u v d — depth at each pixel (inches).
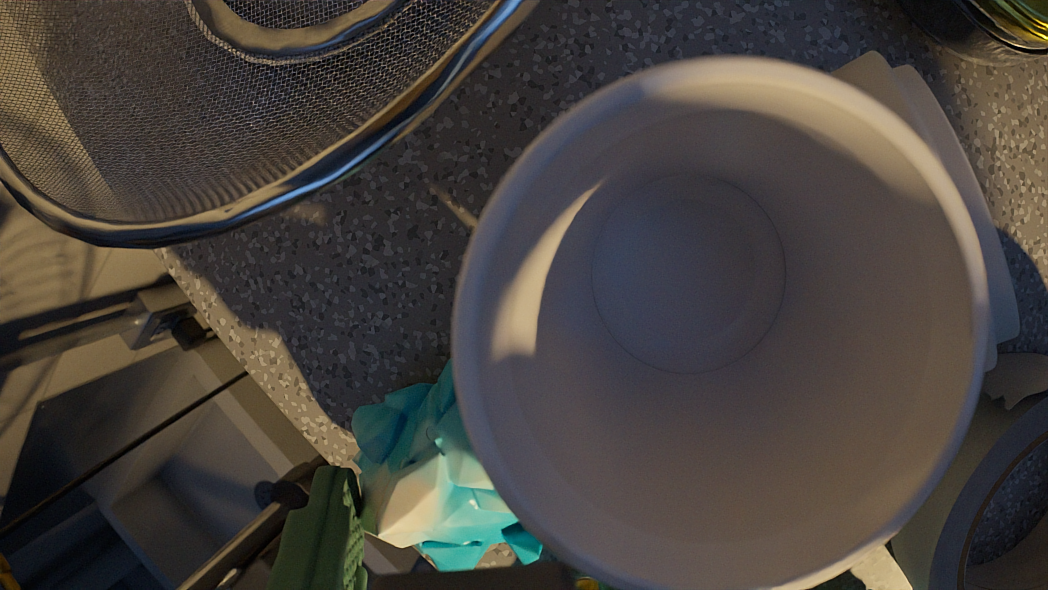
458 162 8.38
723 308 7.75
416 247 8.66
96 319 26.10
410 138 8.43
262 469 49.54
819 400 5.39
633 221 7.75
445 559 7.25
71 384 27.91
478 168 8.35
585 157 3.93
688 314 7.83
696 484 5.17
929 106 4.67
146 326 28.20
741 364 7.21
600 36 7.82
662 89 3.44
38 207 5.26
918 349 4.01
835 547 3.81
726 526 4.51
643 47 7.75
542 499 4.11
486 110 8.21
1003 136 7.03
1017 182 7.09
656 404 6.64
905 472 3.74
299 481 21.93
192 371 39.83
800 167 4.91
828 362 5.58
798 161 4.79
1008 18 4.95
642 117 3.76
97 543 54.95
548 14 7.87
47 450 29.70
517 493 3.97
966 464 6.40
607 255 7.80
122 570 52.01
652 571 4.05
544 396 4.95
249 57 7.92
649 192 7.54
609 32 7.79
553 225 4.78
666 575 4.03
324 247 8.88
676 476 5.29
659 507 4.77
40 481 31.31
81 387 29.04
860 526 3.79
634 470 5.21
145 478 48.26
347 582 5.99
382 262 8.77
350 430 9.29
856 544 3.70
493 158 8.30
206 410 49.55
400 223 8.64
